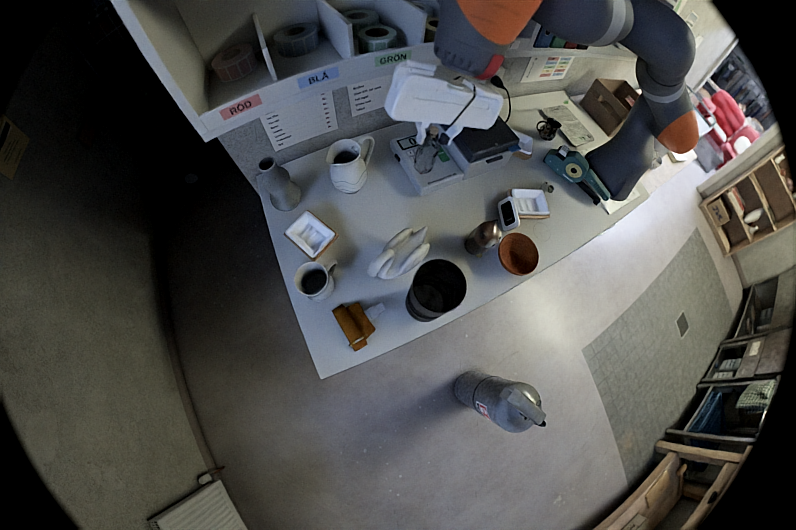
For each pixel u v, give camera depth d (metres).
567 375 1.396
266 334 1.491
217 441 1.243
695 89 1.458
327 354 0.624
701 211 1.876
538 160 0.834
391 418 1.341
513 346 1.472
